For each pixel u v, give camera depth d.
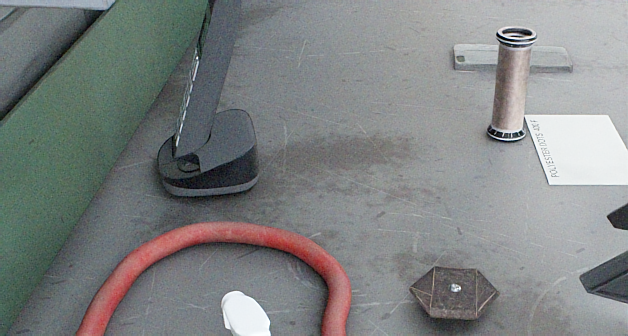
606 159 0.807
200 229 0.665
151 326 0.591
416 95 0.919
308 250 0.644
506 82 0.798
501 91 0.807
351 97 0.911
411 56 1.010
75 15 0.811
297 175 0.770
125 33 0.795
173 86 0.923
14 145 0.582
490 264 0.663
